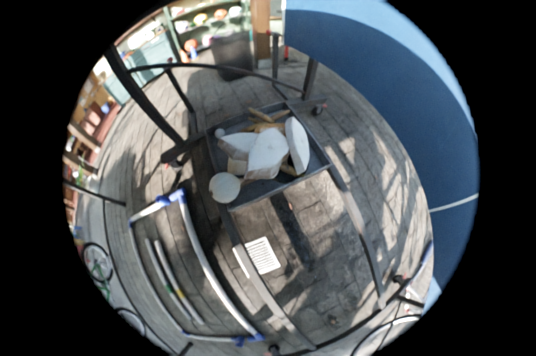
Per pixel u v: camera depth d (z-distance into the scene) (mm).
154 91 971
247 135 362
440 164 88
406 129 153
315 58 279
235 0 528
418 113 108
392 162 611
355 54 161
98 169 600
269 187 402
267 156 310
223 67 266
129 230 418
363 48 131
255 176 291
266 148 323
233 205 383
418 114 109
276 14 1076
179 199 499
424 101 81
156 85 1042
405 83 102
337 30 141
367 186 560
